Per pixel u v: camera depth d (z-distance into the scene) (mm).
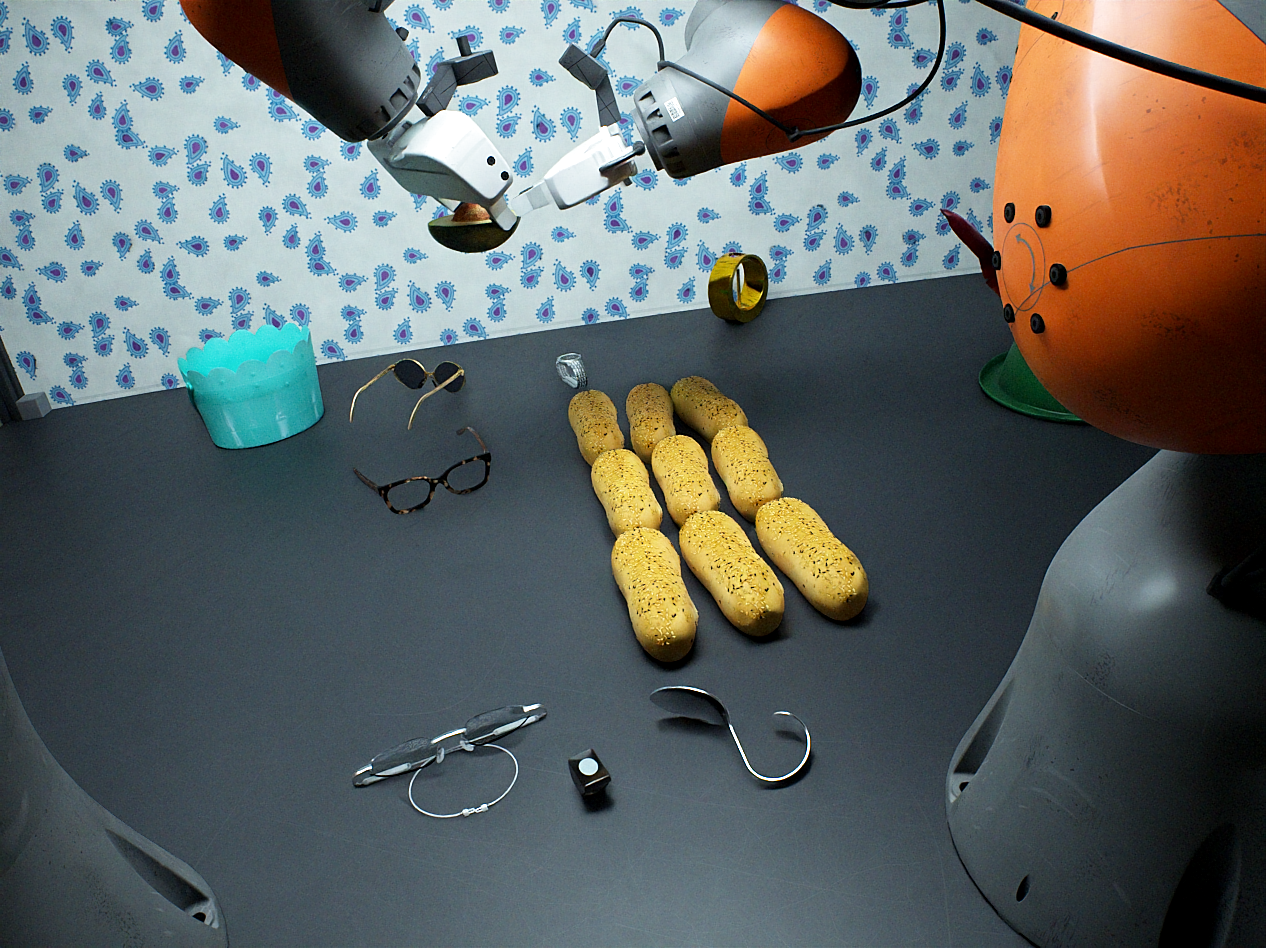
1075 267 285
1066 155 287
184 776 605
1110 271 274
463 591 789
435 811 559
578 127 1321
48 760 401
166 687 700
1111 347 283
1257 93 244
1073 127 286
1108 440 916
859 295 1468
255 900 504
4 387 1335
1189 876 377
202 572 865
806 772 558
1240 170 249
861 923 455
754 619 667
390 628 748
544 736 613
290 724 648
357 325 1419
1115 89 276
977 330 1261
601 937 465
